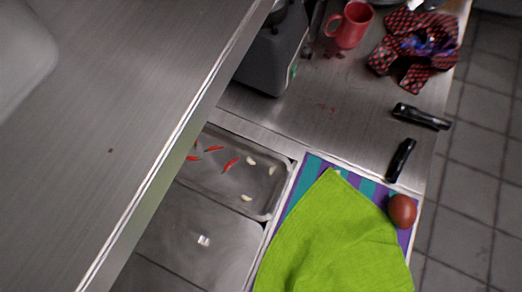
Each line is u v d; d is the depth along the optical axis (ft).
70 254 0.361
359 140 2.209
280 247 1.908
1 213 0.380
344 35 2.406
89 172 0.401
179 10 0.515
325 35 2.597
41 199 0.386
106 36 0.492
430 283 4.380
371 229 1.879
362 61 2.490
